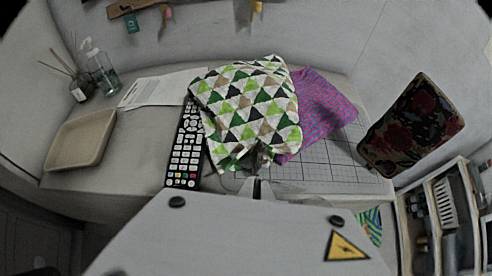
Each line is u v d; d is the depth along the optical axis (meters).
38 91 0.150
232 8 0.235
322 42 0.302
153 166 0.244
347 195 0.247
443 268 0.606
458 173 0.690
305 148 0.259
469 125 0.367
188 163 0.232
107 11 0.153
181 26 0.262
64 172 0.227
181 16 0.238
